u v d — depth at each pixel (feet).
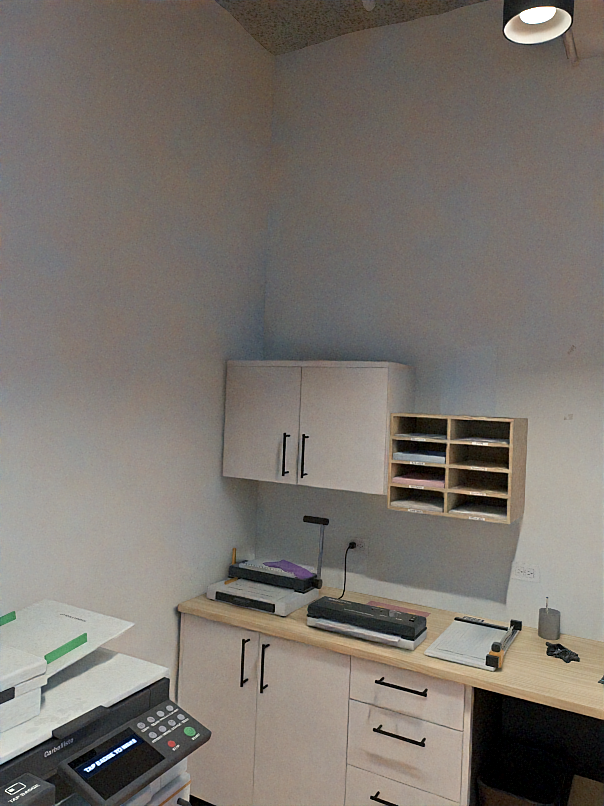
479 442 7.881
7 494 6.520
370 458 8.453
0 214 6.336
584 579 8.172
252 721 8.295
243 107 9.905
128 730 4.989
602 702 6.359
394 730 7.336
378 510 9.583
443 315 9.143
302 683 7.940
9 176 6.408
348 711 7.639
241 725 8.379
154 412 8.393
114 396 7.762
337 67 10.055
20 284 6.563
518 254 8.645
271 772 8.140
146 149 8.086
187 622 8.852
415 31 9.426
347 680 7.639
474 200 8.952
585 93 8.266
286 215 10.471
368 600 9.337
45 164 6.776
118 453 7.854
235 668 8.441
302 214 10.322
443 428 9.087
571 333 8.299
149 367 8.279
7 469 6.510
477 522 8.854
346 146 9.953
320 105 10.193
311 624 8.096
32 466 6.771
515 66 8.708
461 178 9.049
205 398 9.335
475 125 8.964
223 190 9.533
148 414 8.295
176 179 8.605
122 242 7.784
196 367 9.126
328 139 10.111
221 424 9.704
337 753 7.687
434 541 9.150
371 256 9.711
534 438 8.502
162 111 8.318
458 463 8.271
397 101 9.547
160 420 8.501
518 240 8.648
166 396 8.588
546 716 8.252
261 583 9.283
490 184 8.847
